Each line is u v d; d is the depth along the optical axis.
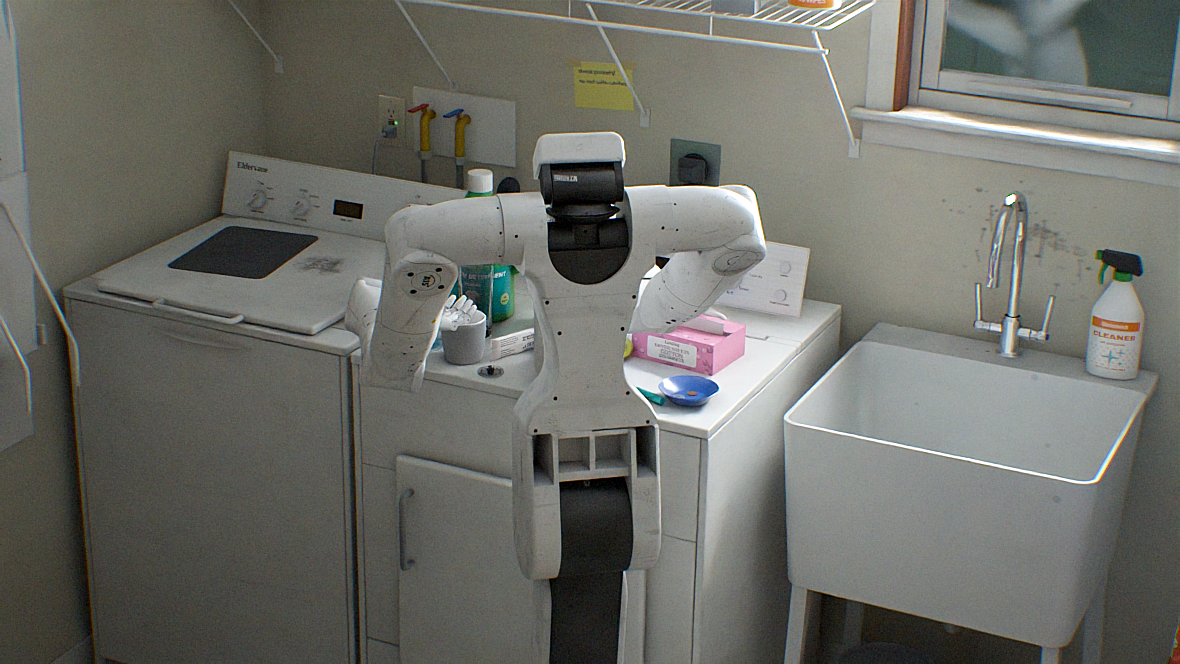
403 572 3.794
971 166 3.892
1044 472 3.879
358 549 3.860
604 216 2.783
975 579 3.530
